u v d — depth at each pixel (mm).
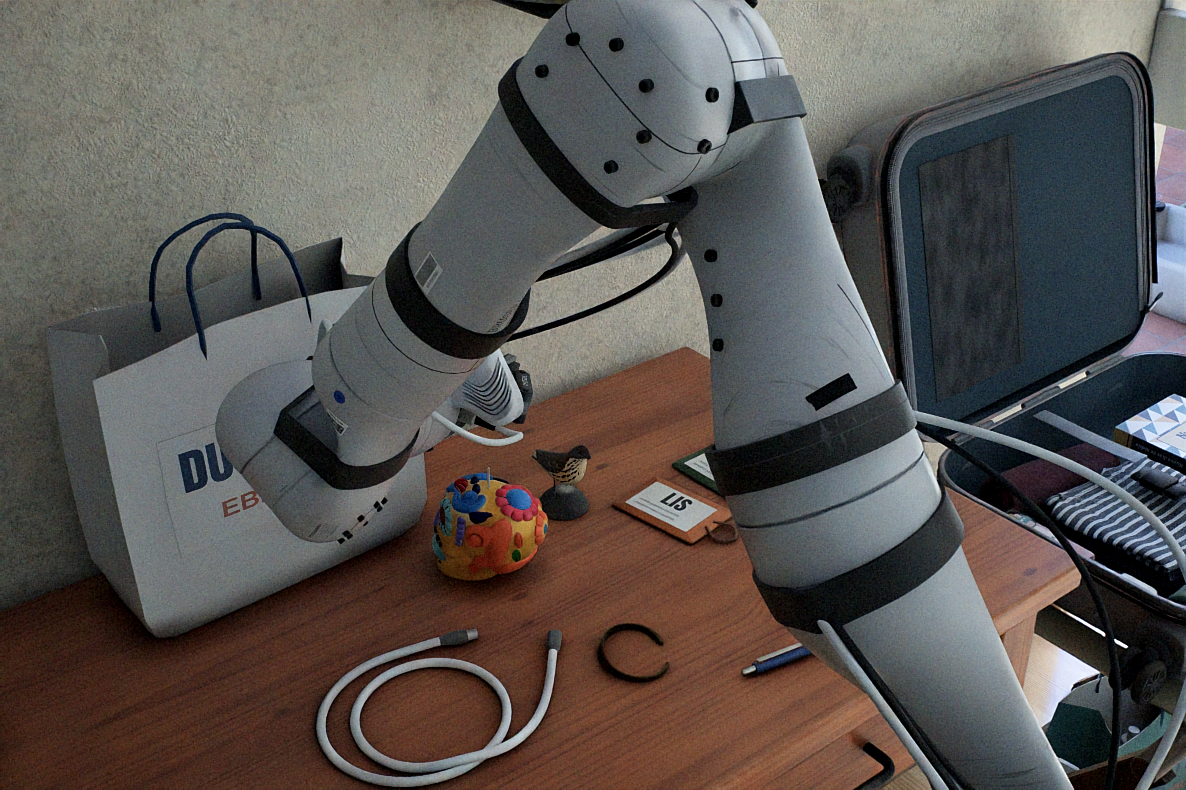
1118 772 1391
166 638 1089
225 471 1047
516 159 596
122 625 1103
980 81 1691
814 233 618
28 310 1060
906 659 607
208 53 1070
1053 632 1485
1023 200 1639
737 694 1025
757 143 617
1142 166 1766
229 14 1069
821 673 1044
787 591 604
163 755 977
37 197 1031
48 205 1039
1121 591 1400
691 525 1207
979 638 614
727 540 1189
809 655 1062
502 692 1020
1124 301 1799
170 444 1012
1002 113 1588
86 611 1119
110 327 1049
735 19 587
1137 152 1756
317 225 1189
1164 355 1813
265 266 1114
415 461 1173
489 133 605
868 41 1536
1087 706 1836
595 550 1184
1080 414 1766
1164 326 3254
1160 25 1876
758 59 591
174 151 1084
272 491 764
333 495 746
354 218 1210
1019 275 1657
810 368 600
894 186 1499
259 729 998
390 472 757
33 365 1080
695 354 1494
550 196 593
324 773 960
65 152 1031
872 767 1126
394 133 1202
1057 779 636
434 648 1074
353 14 1134
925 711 633
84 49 1011
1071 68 1642
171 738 992
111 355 1061
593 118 566
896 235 1513
